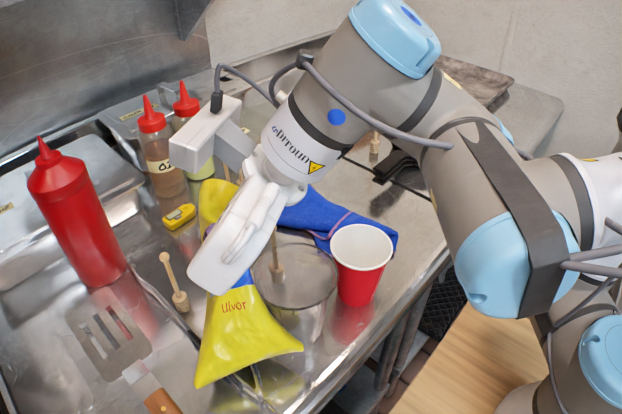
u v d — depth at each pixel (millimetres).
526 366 484
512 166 194
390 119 250
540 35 1023
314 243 622
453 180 212
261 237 272
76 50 727
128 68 834
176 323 509
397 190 724
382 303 533
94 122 801
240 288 391
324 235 624
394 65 220
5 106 666
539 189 180
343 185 737
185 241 627
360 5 220
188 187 738
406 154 716
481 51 1182
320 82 238
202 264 279
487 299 181
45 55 683
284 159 284
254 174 303
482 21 1127
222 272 280
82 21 707
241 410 421
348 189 727
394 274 571
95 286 550
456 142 227
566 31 963
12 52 631
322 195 714
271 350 405
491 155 206
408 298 546
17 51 637
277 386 444
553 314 347
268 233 277
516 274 168
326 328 504
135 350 472
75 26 701
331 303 534
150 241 628
